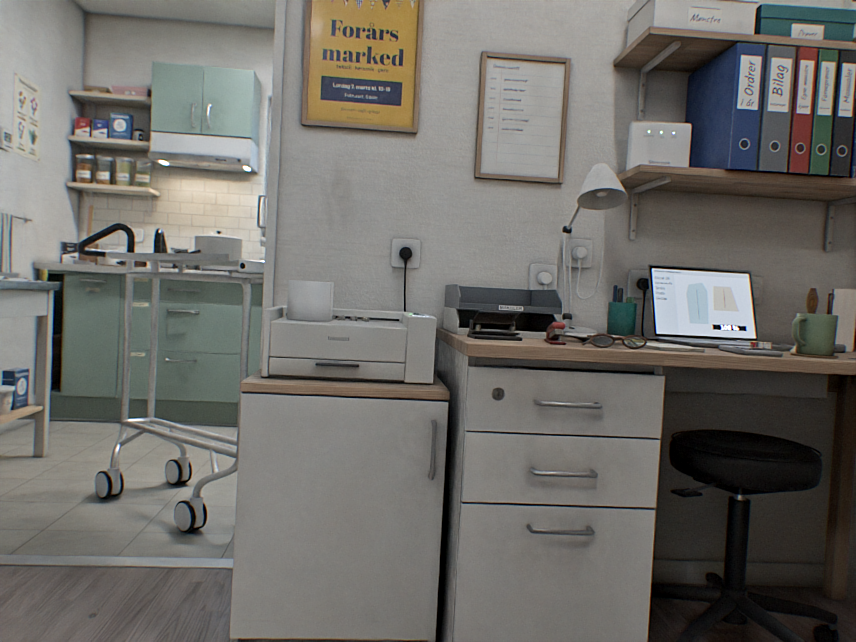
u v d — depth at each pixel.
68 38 4.333
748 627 1.912
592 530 1.486
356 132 2.058
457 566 1.507
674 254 2.153
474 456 1.488
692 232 2.154
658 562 2.180
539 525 1.506
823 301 2.198
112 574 2.028
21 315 3.014
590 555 1.519
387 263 2.083
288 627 1.595
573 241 2.115
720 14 1.893
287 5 2.026
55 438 3.684
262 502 1.578
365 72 2.046
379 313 1.914
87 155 4.430
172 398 4.146
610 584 1.525
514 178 2.087
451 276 2.100
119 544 2.259
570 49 2.099
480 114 2.070
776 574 2.213
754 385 1.996
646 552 1.529
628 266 2.143
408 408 1.595
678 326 1.986
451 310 1.886
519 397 1.490
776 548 2.222
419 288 2.094
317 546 1.592
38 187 4.035
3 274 3.100
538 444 1.498
